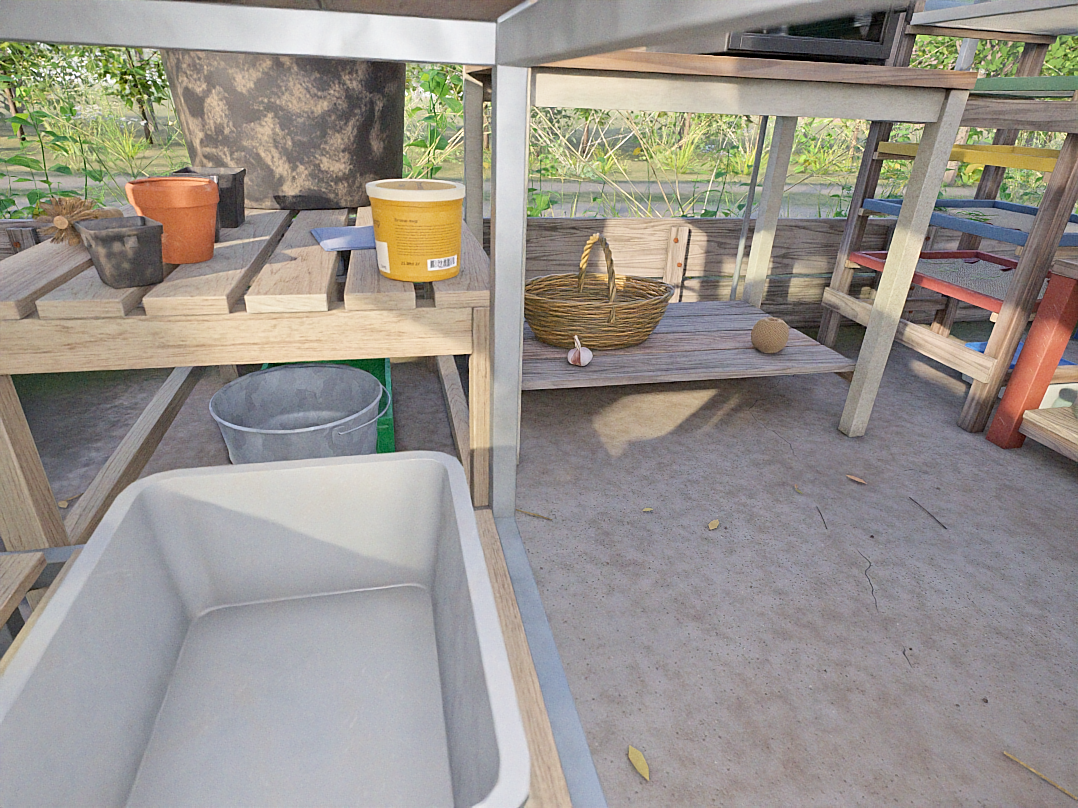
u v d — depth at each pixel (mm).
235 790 458
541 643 618
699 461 1423
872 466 1433
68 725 402
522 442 1471
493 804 319
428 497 630
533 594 679
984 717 844
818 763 776
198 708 517
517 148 611
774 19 202
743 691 867
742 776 757
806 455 1467
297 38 535
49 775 377
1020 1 1416
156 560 557
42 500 743
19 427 708
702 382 1831
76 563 466
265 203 1149
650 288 1647
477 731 400
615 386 1782
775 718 831
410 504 631
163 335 678
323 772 472
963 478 1400
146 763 473
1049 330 1404
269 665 558
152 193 727
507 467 771
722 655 923
